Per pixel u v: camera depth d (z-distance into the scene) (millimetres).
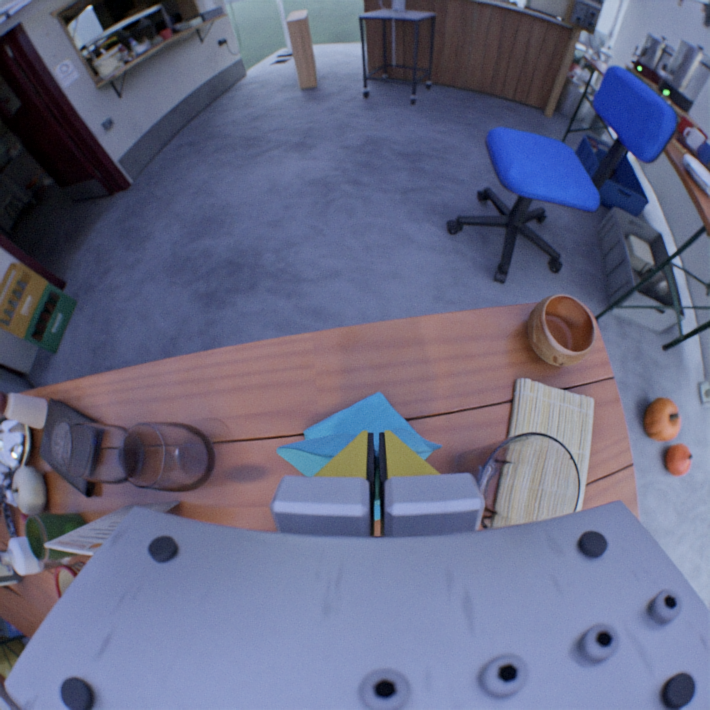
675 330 1113
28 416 300
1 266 872
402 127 1670
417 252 1303
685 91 484
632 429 987
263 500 299
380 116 1736
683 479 871
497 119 1717
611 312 1139
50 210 1981
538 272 1246
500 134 870
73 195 1759
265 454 315
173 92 1656
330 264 1305
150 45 1246
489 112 1756
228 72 2096
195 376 349
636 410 1010
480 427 312
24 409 292
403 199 1419
